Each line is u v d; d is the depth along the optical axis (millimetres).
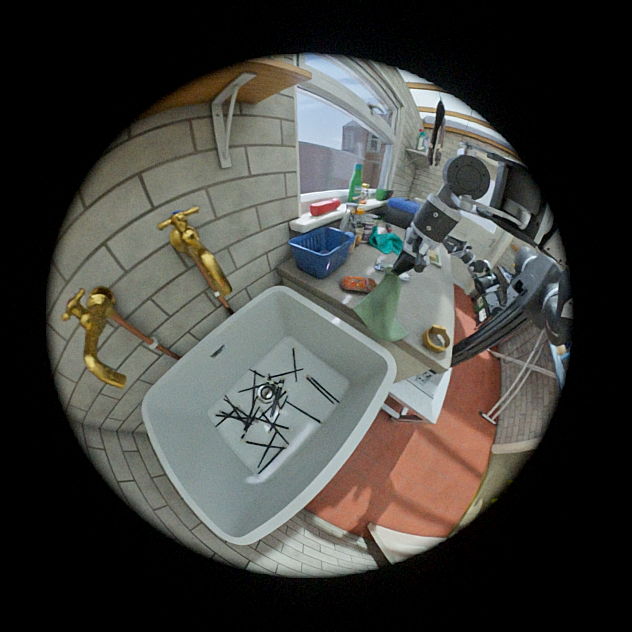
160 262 201
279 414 451
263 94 81
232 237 306
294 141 236
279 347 632
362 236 579
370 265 487
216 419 432
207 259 150
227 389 500
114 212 82
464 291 1762
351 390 478
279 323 574
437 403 529
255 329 473
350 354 411
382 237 584
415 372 340
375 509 443
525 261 144
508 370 776
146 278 189
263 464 348
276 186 303
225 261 329
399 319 340
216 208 234
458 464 498
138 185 91
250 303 417
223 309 404
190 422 323
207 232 251
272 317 517
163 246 191
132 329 183
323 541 227
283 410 472
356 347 367
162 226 128
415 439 737
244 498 197
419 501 401
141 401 251
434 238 144
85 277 75
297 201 386
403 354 334
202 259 147
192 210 150
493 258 1102
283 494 181
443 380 597
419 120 484
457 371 1018
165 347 288
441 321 332
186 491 114
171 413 280
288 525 298
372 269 472
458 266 1765
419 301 380
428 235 146
